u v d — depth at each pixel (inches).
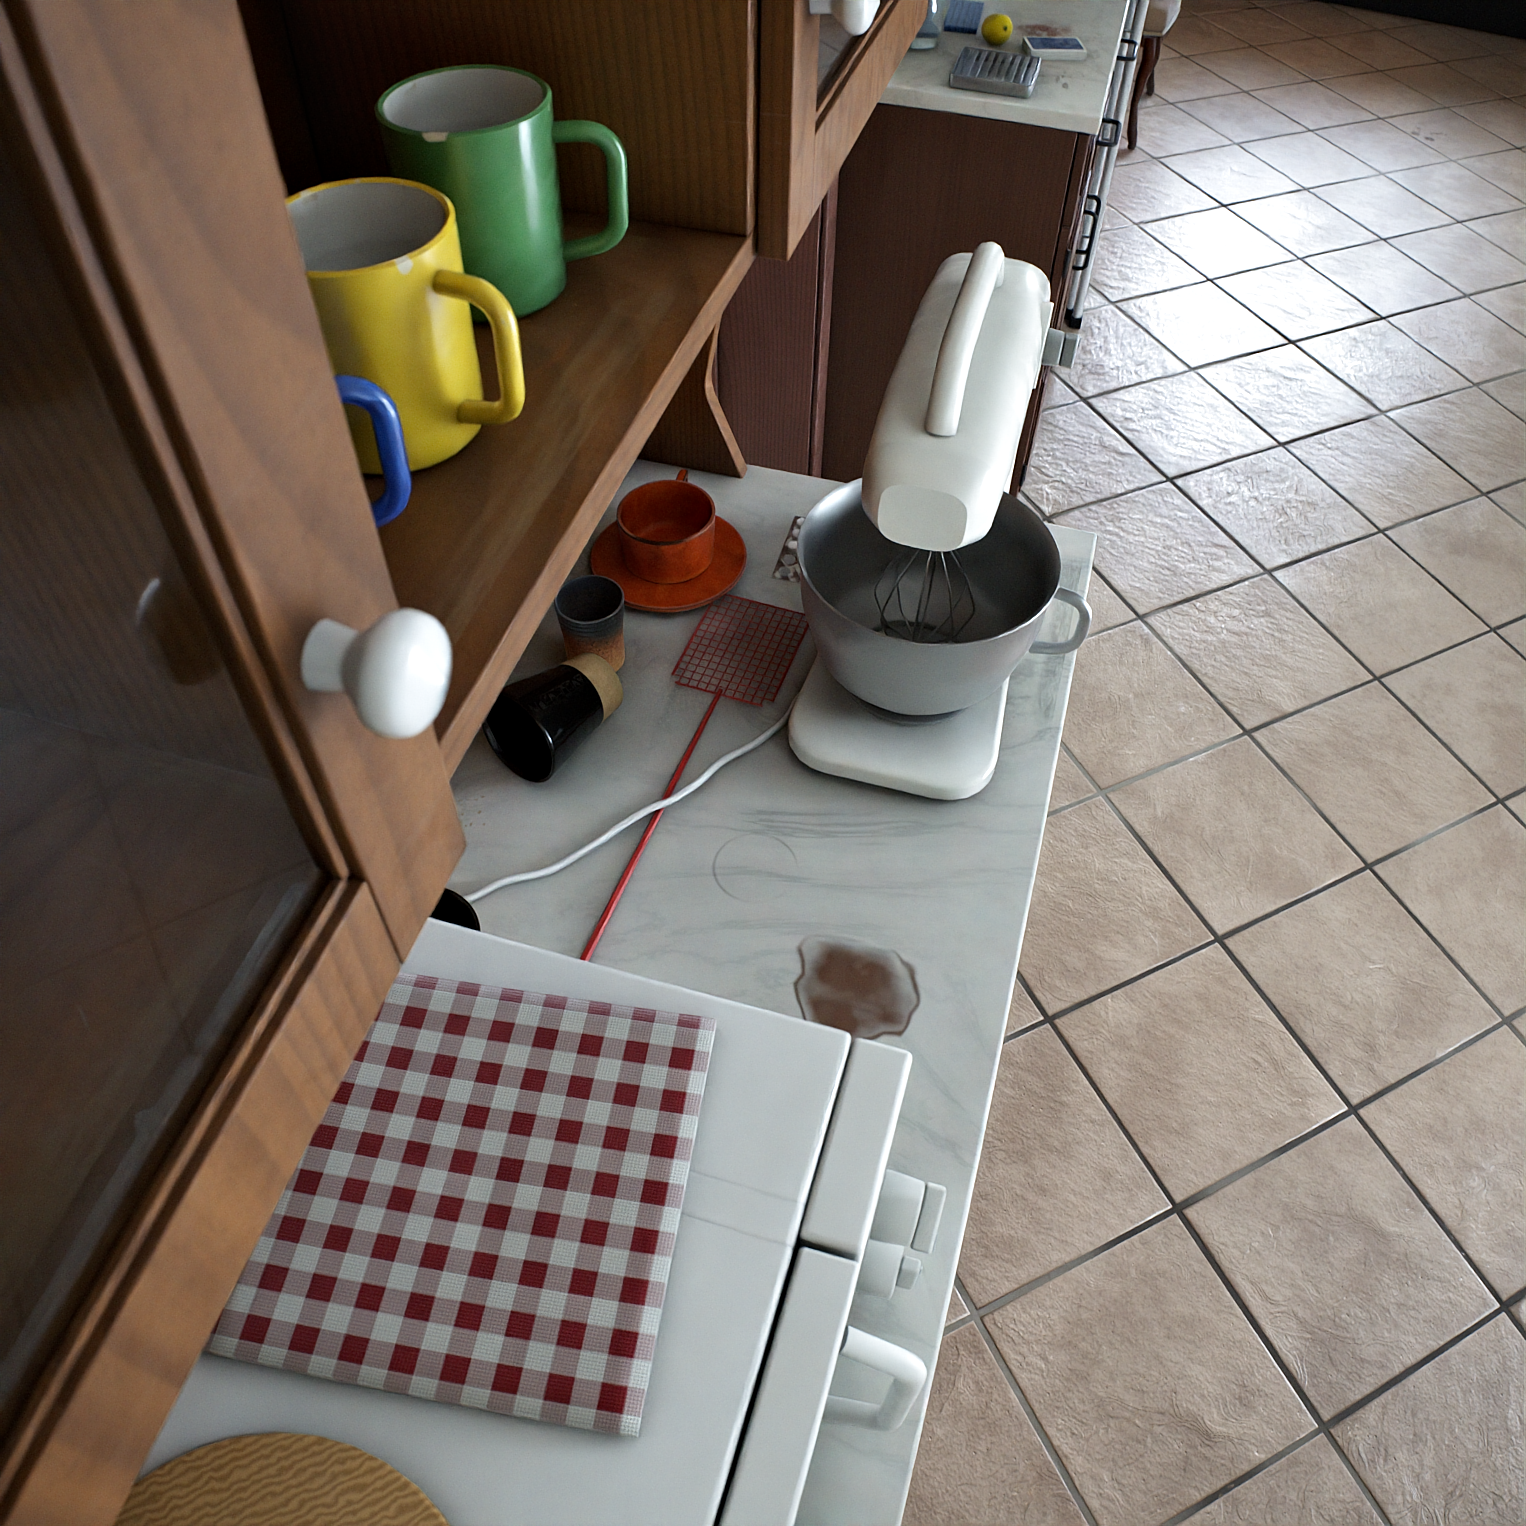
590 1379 19.46
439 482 20.37
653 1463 18.98
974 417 32.31
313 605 11.53
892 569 42.40
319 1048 13.72
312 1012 13.37
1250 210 138.89
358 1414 19.36
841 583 41.73
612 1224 21.06
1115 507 104.37
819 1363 20.02
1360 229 136.85
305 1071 13.51
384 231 19.98
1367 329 123.17
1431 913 78.91
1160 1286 64.26
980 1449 59.30
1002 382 33.26
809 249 81.67
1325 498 105.59
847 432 96.35
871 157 79.13
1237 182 143.36
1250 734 88.62
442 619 18.35
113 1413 11.08
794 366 89.03
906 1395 22.63
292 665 11.42
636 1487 18.75
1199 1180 67.91
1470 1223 66.02
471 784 40.40
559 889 37.86
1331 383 116.76
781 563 47.08
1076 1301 63.83
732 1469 19.71
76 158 7.51
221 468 9.71
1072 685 91.42
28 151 7.32
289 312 10.05
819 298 84.52
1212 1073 72.00
